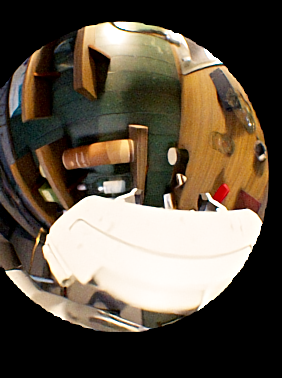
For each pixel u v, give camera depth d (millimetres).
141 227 51
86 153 311
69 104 296
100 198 97
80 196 534
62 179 361
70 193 421
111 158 323
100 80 248
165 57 137
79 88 150
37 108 190
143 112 349
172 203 509
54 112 301
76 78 127
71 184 416
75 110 320
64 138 374
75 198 467
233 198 112
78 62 90
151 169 526
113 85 270
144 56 157
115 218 64
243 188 72
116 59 177
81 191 558
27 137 331
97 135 404
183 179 382
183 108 300
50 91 221
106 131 397
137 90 288
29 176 388
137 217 61
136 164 280
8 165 412
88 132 392
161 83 252
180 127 378
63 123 346
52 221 564
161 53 122
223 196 150
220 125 132
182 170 432
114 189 392
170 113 342
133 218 61
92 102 310
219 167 180
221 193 170
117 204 81
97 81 250
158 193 646
